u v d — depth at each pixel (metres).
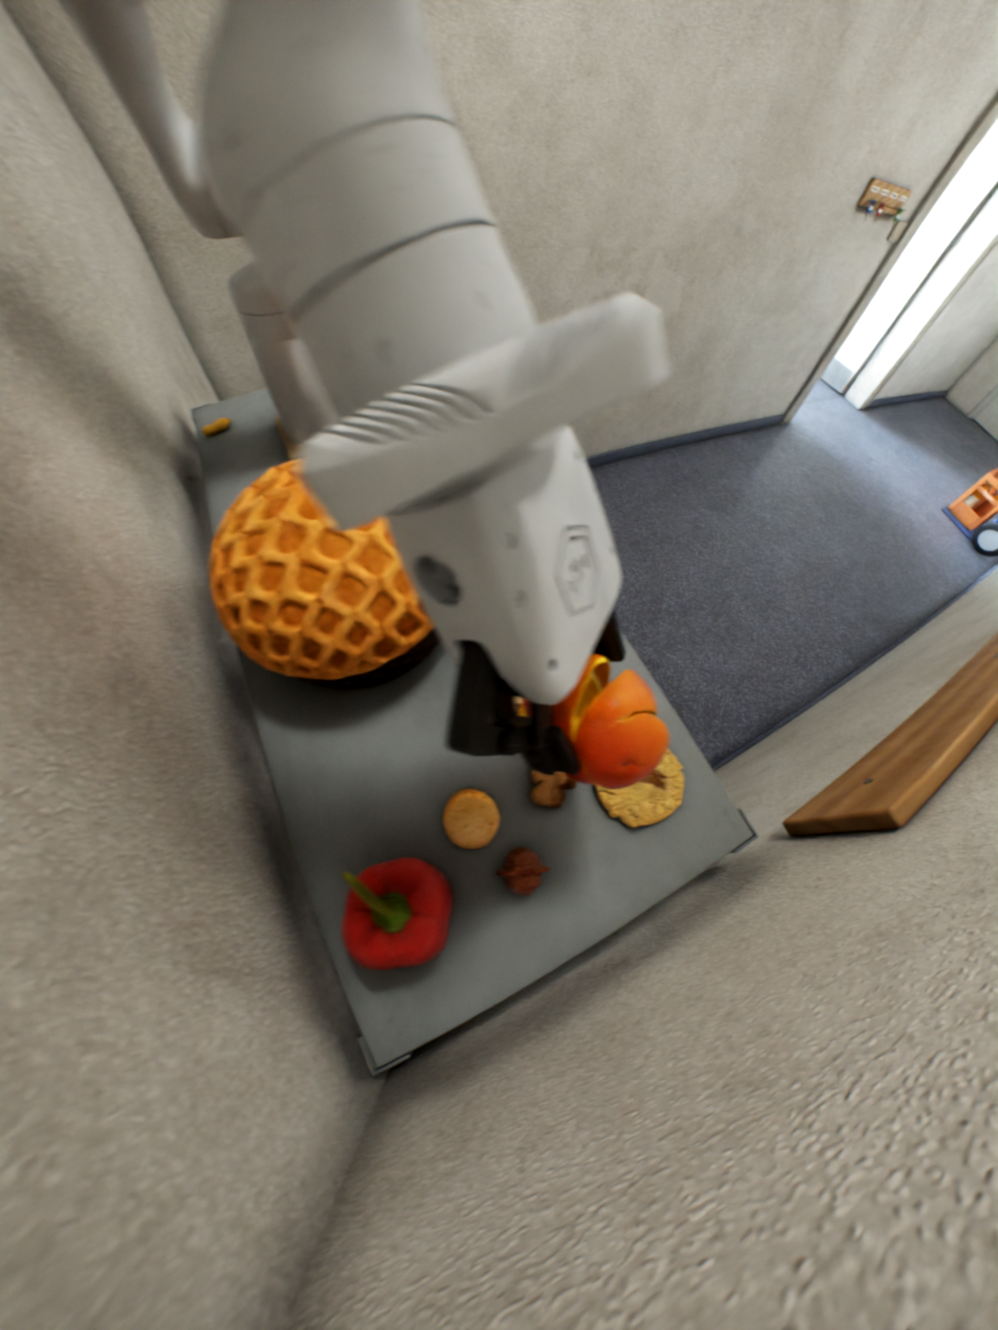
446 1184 0.170
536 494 0.140
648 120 0.728
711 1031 0.202
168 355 0.581
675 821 0.379
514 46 0.546
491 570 0.130
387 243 0.082
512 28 0.524
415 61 0.065
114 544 0.282
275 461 0.521
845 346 2.302
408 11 0.060
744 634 1.536
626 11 0.549
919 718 0.450
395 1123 0.246
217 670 0.394
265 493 0.296
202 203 0.262
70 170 0.354
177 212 0.566
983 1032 0.110
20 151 0.271
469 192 0.087
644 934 0.380
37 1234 0.081
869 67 0.744
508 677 0.165
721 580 1.636
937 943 0.163
